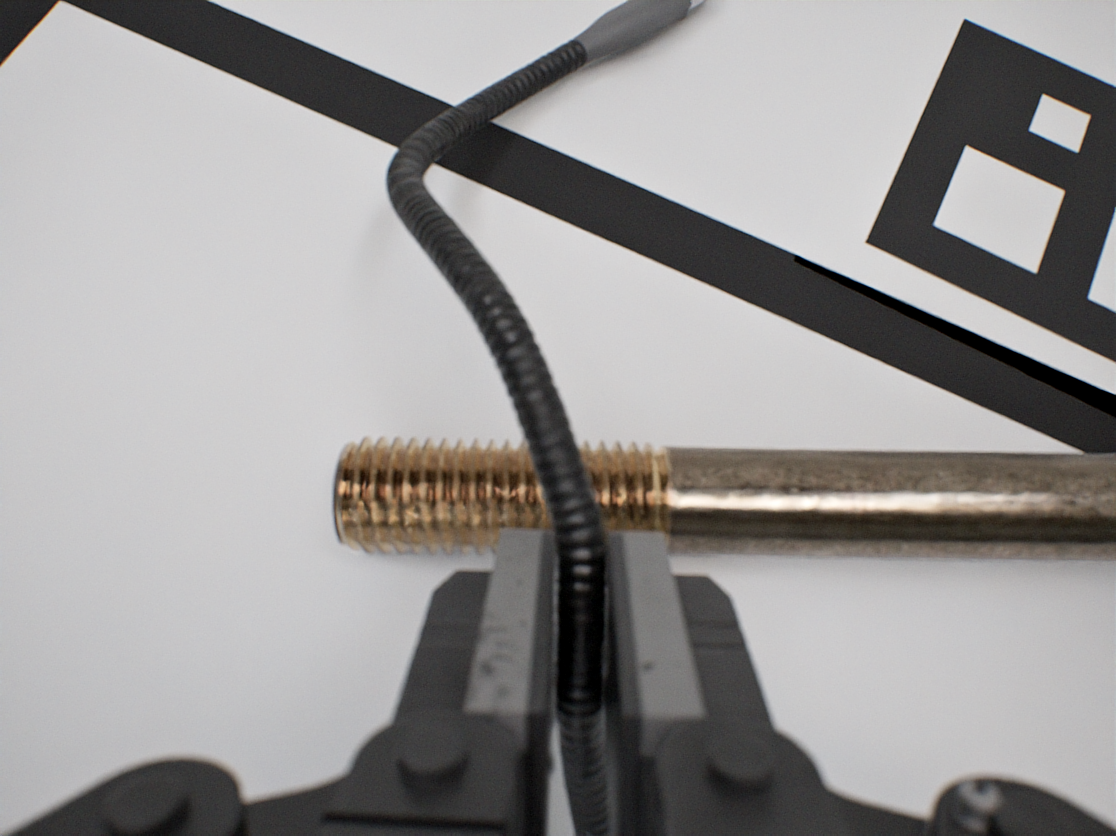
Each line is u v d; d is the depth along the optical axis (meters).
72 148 0.164
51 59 0.171
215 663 0.135
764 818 0.056
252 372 0.151
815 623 0.143
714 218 0.169
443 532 0.128
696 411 0.155
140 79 0.171
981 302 0.166
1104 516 0.126
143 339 0.152
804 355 0.160
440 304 0.158
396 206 0.119
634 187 0.170
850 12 0.190
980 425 0.158
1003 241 0.172
